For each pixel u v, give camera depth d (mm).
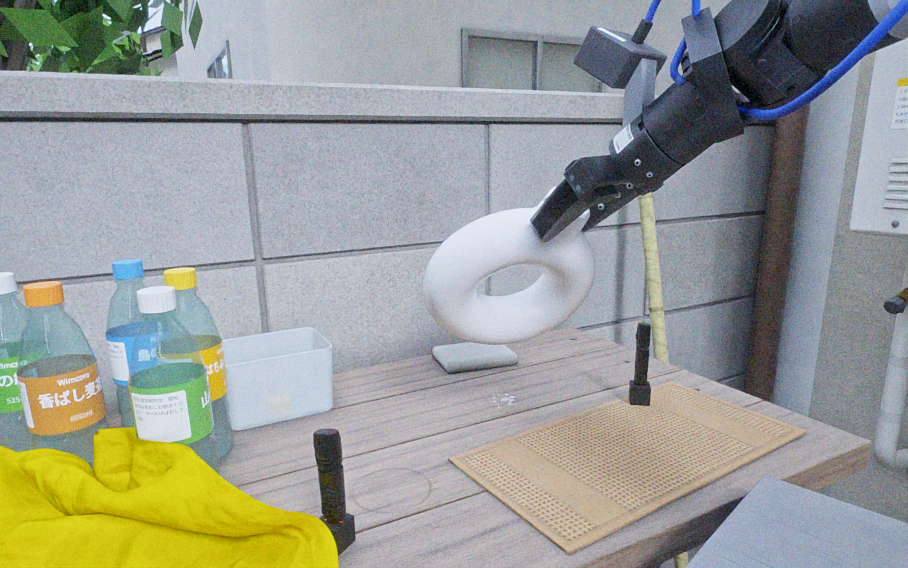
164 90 729
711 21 419
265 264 848
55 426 551
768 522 473
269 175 820
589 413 737
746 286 1372
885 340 1177
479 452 647
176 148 759
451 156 945
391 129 888
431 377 877
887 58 906
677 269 1249
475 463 624
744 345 1418
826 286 1266
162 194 762
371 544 504
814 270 1284
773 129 1299
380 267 927
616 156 486
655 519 530
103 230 740
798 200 1295
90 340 759
